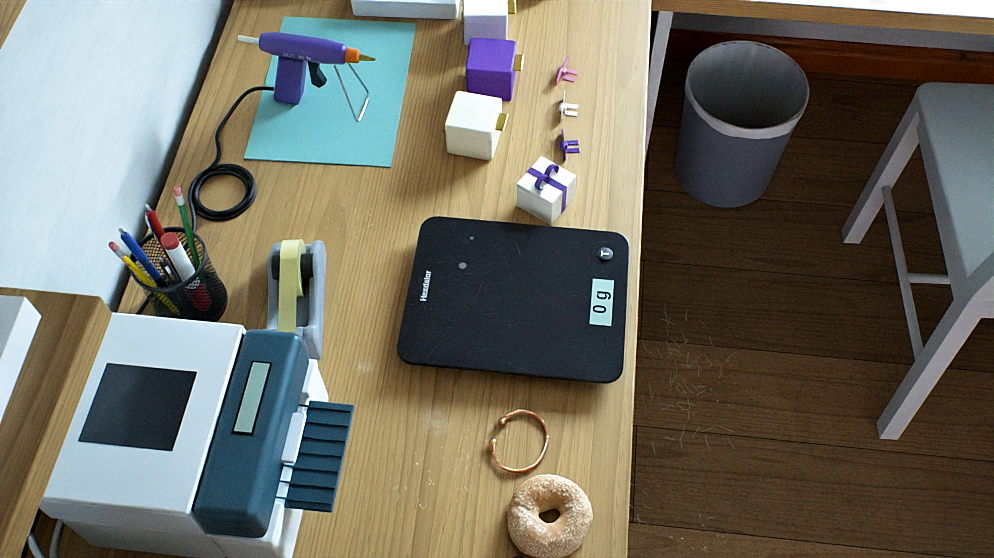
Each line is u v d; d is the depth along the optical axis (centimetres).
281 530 90.7
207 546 91.6
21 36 91.5
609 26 136.1
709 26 227.5
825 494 177.0
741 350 193.0
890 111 226.5
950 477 178.6
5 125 90.2
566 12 137.6
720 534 173.1
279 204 119.7
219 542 89.8
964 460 180.3
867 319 196.6
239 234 117.3
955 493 176.9
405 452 102.2
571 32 135.5
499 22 130.5
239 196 120.4
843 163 218.3
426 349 106.3
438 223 115.3
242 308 111.8
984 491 177.1
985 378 189.4
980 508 175.4
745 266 203.7
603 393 105.7
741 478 178.7
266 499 86.3
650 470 179.7
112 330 93.1
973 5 137.9
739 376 189.9
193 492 84.5
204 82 130.8
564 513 96.3
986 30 138.3
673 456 181.1
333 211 119.1
